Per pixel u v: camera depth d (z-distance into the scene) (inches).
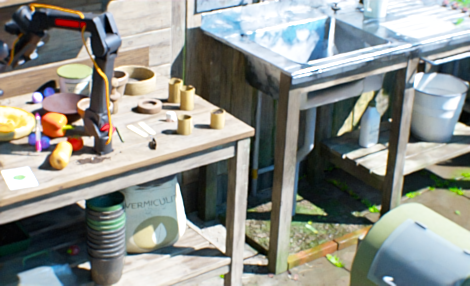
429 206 180.36
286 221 154.22
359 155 176.59
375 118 177.90
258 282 155.57
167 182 136.94
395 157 165.46
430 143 182.44
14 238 138.55
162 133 129.74
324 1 172.93
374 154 177.22
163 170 126.22
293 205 171.63
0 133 124.63
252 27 160.17
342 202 180.49
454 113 180.26
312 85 146.76
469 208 180.22
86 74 137.21
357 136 183.82
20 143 125.28
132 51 147.97
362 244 95.27
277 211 153.17
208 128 131.77
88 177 118.35
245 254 162.98
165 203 137.74
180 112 136.18
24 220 146.36
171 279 134.15
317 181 185.50
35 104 136.73
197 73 163.69
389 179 167.90
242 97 171.86
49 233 143.36
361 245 95.30
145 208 136.75
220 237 167.57
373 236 94.87
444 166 195.54
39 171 118.53
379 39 159.07
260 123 176.69
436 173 192.59
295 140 148.64
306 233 167.72
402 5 175.31
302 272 158.73
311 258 161.39
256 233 167.04
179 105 137.13
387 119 198.06
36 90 140.24
